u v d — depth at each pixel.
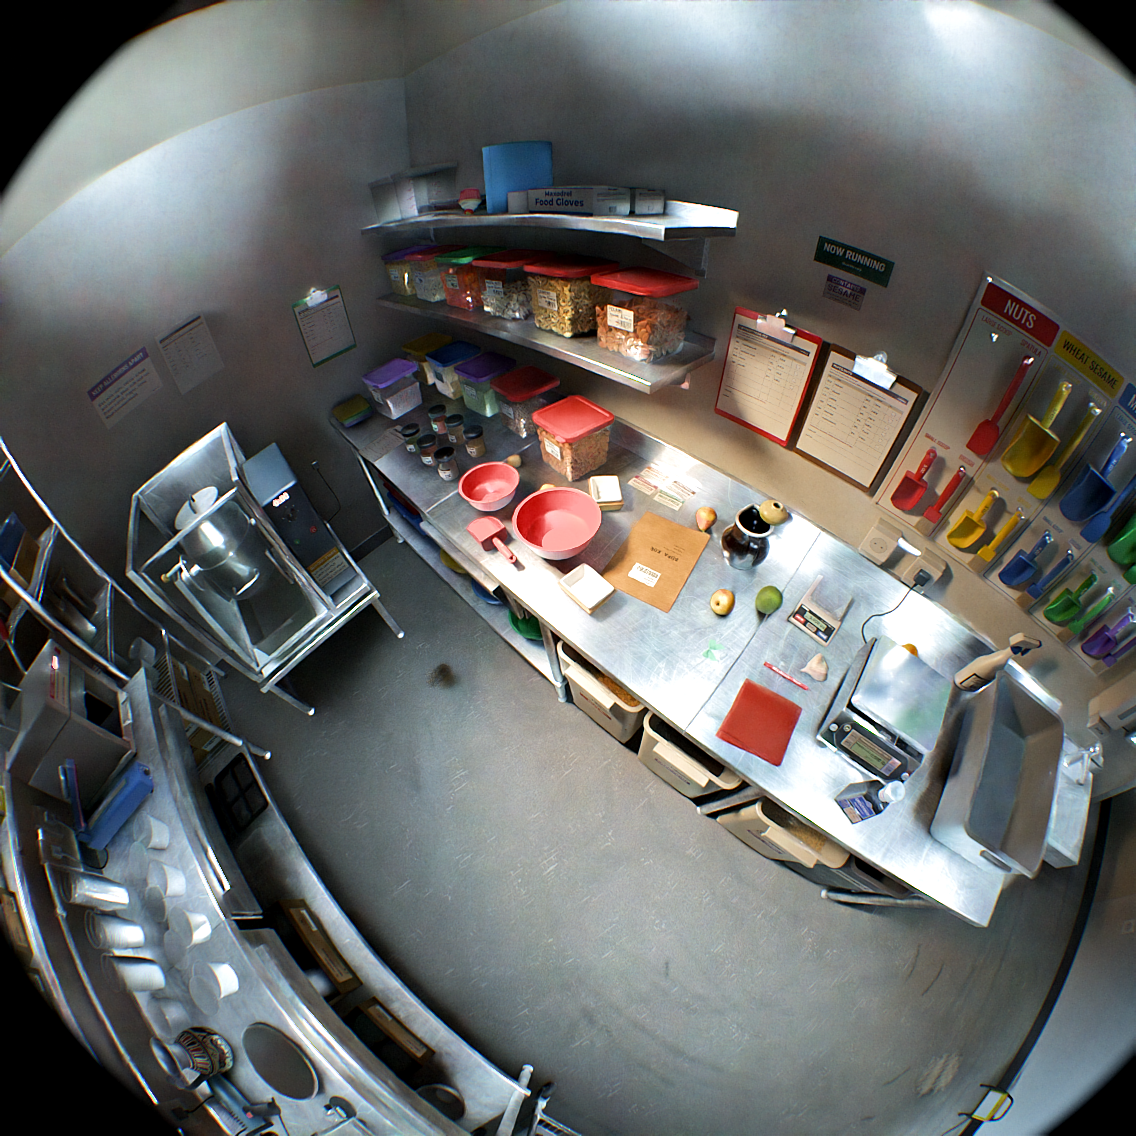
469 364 1.475
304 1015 0.393
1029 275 0.375
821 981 0.980
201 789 0.773
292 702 1.486
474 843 1.366
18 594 0.323
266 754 1.440
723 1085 0.704
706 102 0.522
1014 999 0.592
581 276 0.855
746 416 1.033
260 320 1.086
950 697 0.871
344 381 1.572
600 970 1.074
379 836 1.329
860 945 1.057
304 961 0.780
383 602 2.043
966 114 0.240
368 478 1.893
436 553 1.959
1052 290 0.355
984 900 0.518
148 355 0.752
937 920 1.050
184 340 0.856
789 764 0.794
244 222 0.775
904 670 0.782
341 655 1.831
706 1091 0.690
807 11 0.231
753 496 1.192
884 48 0.225
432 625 1.976
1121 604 0.489
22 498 0.420
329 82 0.575
